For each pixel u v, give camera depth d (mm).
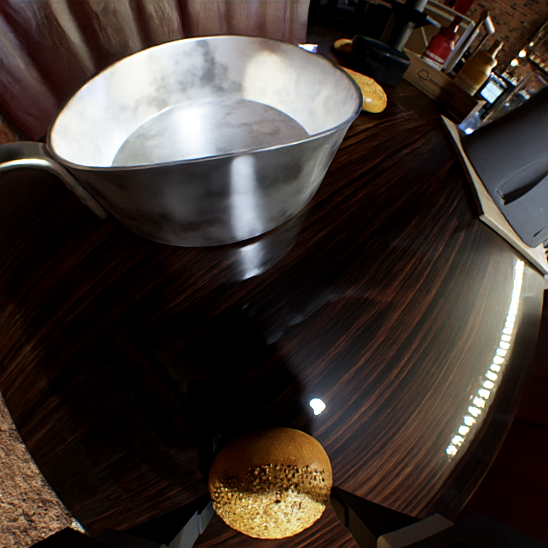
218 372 116
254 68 140
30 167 57
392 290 138
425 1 724
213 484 78
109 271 125
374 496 96
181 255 132
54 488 74
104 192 77
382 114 210
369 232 149
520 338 140
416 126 216
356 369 122
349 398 116
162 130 158
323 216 149
